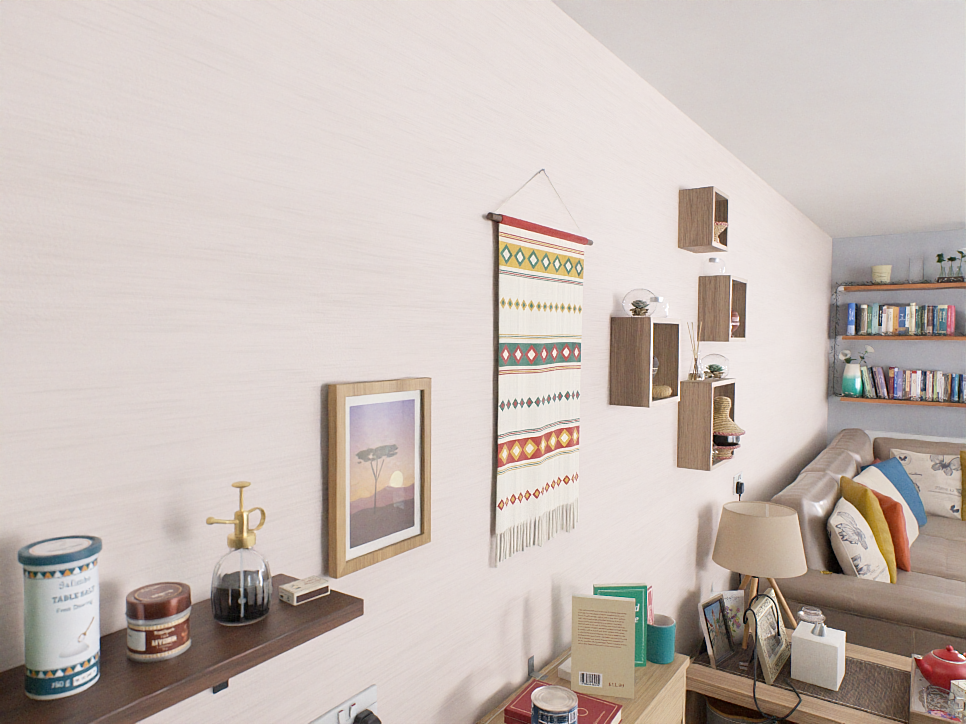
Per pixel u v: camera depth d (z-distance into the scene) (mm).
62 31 724
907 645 2646
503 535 1451
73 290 739
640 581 2154
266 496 956
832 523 2951
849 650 2518
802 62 1928
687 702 2379
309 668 1031
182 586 758
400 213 1171
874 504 3210
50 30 714
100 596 772
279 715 987
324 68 1022
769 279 3555
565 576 1724
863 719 2066
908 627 2645
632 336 1871
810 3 1588
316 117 1012
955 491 4396
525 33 1491
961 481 4421
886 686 2258
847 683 2275
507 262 1431
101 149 759
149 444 814
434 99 1238
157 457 823
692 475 2568
